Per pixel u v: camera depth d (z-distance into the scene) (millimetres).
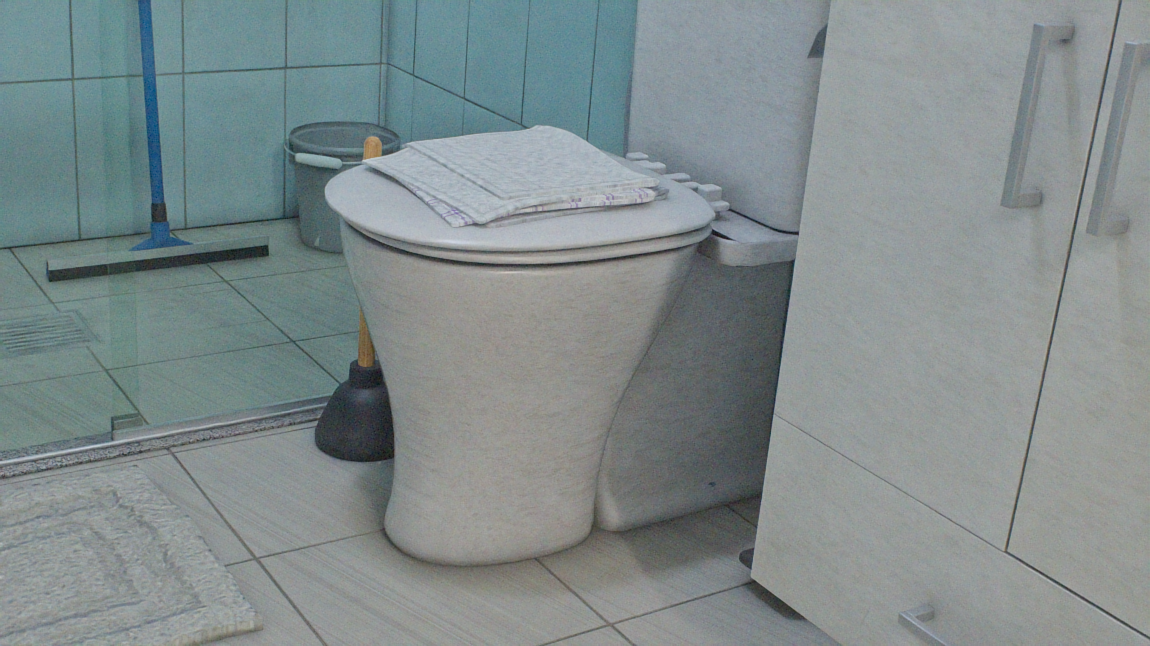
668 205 1635
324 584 1661
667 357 1829
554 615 1641
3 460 1862
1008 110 1123
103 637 1505
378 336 1638
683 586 1720
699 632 1630
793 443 1394
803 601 1413
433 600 1649
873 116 1246
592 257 1538
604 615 1648
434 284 1525
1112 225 1035
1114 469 1085
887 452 1288
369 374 1954
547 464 1710
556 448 1706
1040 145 1102
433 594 1661
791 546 1417
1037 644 1171
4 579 1596
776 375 1955
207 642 1535
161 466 1894
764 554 1454
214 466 1906
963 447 1211
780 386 1398
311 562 1703
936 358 1223
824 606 1388
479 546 1715
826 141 1299
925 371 1236
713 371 1881
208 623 1542
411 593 1659
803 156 1670
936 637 1221
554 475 1724
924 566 1268
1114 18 1032
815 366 1352
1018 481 1166
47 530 1703
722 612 1673
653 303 1640
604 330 1618
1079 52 1061
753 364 1917
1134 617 1087
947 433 1224
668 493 1870
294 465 1927
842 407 1329
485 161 1657
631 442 1840
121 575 1627
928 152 1199
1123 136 1006
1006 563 1188
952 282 1196
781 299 1906
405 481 1724
